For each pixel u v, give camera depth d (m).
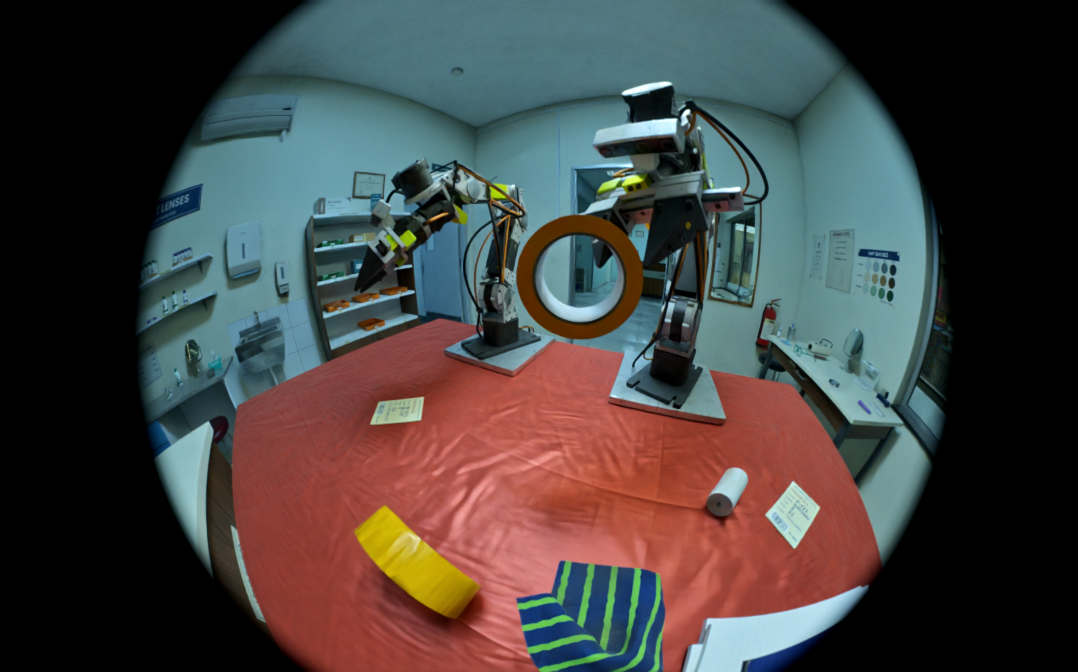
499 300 0.570
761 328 1.589
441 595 0.076
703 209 0.145
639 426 0.363
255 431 0.194
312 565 0.074
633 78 1.185
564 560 0.163
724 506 0.171
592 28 0.637
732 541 0.137
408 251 0.333
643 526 0.193
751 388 0.433
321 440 0.258
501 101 1.735
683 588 0.107
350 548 0.122
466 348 0.613
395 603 0.085
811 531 0.080
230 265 0.460
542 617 0.099
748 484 0.204
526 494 0.247
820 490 0.123
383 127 1.275
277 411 0.274
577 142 1.919
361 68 0.602
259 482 0.116
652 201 0.185
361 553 0.123
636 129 0.146
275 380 0.890
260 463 0.146
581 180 4.605
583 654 0.054
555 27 0.659
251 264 0.632
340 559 0.102
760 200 0.211
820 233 0.893
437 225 0.353
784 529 0.111
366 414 0.351
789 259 1.319
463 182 0.359
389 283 1.911
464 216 0.396
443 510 0.210
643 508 0.216
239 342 0.581
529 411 0.410
